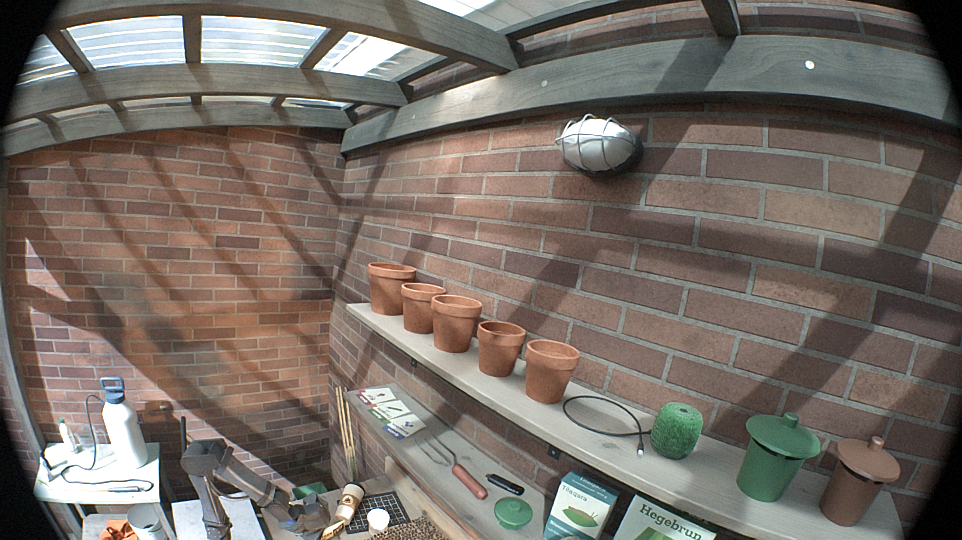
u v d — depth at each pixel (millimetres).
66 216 700
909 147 231
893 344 265
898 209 262
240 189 1284
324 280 1662
